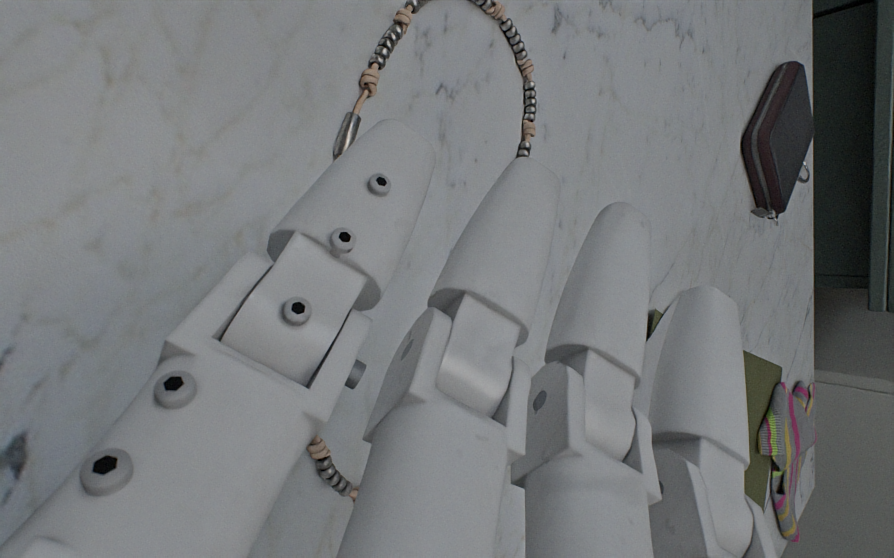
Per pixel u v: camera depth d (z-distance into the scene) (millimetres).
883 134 589
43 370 102
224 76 122
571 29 217
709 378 71
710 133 325
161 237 115
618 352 65
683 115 297
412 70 161
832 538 749
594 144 234
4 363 98
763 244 411
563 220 221
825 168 671
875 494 692
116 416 111
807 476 561
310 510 145
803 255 498
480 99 182
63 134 102
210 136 121
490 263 60
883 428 667
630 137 256
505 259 61
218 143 122
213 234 123
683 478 62
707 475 64
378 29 151
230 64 123
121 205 110
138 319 113
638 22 255
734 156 356
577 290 72
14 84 97
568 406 57
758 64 380
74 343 105
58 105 101
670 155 288
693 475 61
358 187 53
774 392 446
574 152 224
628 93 253
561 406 58
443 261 174
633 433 61
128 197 110
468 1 176
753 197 388
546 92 208
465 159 179
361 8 147
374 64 147
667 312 292
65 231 103
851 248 670
